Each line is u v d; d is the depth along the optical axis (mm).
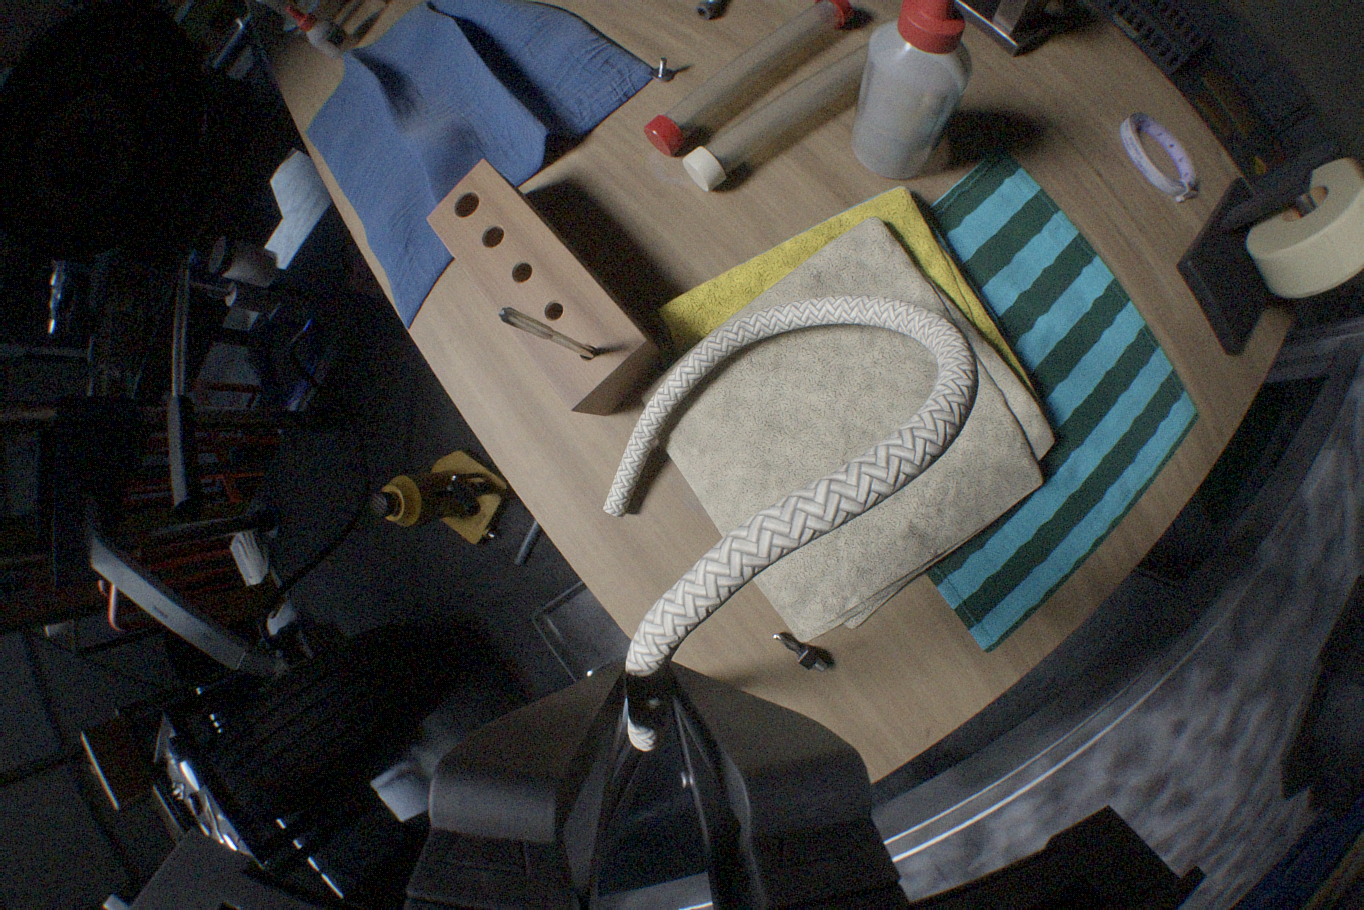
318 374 1134
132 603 980
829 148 215
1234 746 137
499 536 740
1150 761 157
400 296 268
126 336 470
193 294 549
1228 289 149
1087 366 190
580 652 717
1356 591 96
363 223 275
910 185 207
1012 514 203
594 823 83
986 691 208
